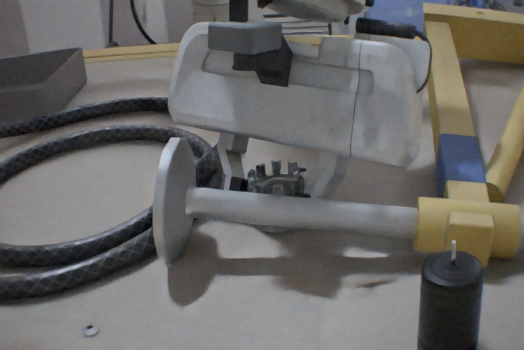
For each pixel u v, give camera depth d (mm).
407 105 433
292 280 438
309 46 464
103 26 2614
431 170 551
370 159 444
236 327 400
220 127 504
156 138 651
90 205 557
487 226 403
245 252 473
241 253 472
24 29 2683
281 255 465
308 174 568
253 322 403
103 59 945
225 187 508
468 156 477
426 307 342
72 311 427
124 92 806
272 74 464
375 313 398
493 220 411
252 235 492
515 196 498
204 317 412
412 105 437
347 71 457
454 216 413
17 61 855
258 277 444
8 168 616
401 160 438
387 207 434
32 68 858
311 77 471
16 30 2692
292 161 510
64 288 443
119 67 902
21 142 702
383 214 430
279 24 432
